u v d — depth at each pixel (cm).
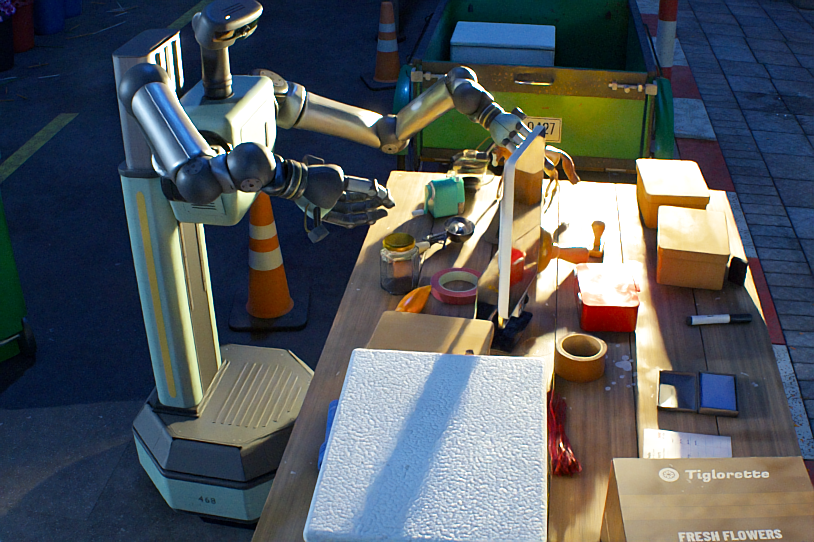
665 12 436.6
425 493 114.2
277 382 256.6
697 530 116.9
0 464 263.1
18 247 377.5
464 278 199.4
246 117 206.3
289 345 317.0
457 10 413.7
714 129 480.4
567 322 185.8
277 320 326.3
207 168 141.7
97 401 290.2
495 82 322.2
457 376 134.5
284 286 328.0
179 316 230.9
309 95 237.0
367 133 242.0
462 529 108.9
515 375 134.5
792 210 400.7
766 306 333.9
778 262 361.9
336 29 633.8
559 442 151.9
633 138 325.6
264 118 218.1
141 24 663.8
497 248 211.4
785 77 557.5
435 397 130.4
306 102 235.8
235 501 236.2
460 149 336.8
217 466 234.0
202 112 201.6
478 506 112.1
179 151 143.7
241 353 268.5
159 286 225.8
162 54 205.9
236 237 381.8
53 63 593.5
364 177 429.0
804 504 119.6
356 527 109.3
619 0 400.7
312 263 363.5
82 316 332.3
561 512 141.3
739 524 117.3
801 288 344.9
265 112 218.4
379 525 109.6
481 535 108.0
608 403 163.9
